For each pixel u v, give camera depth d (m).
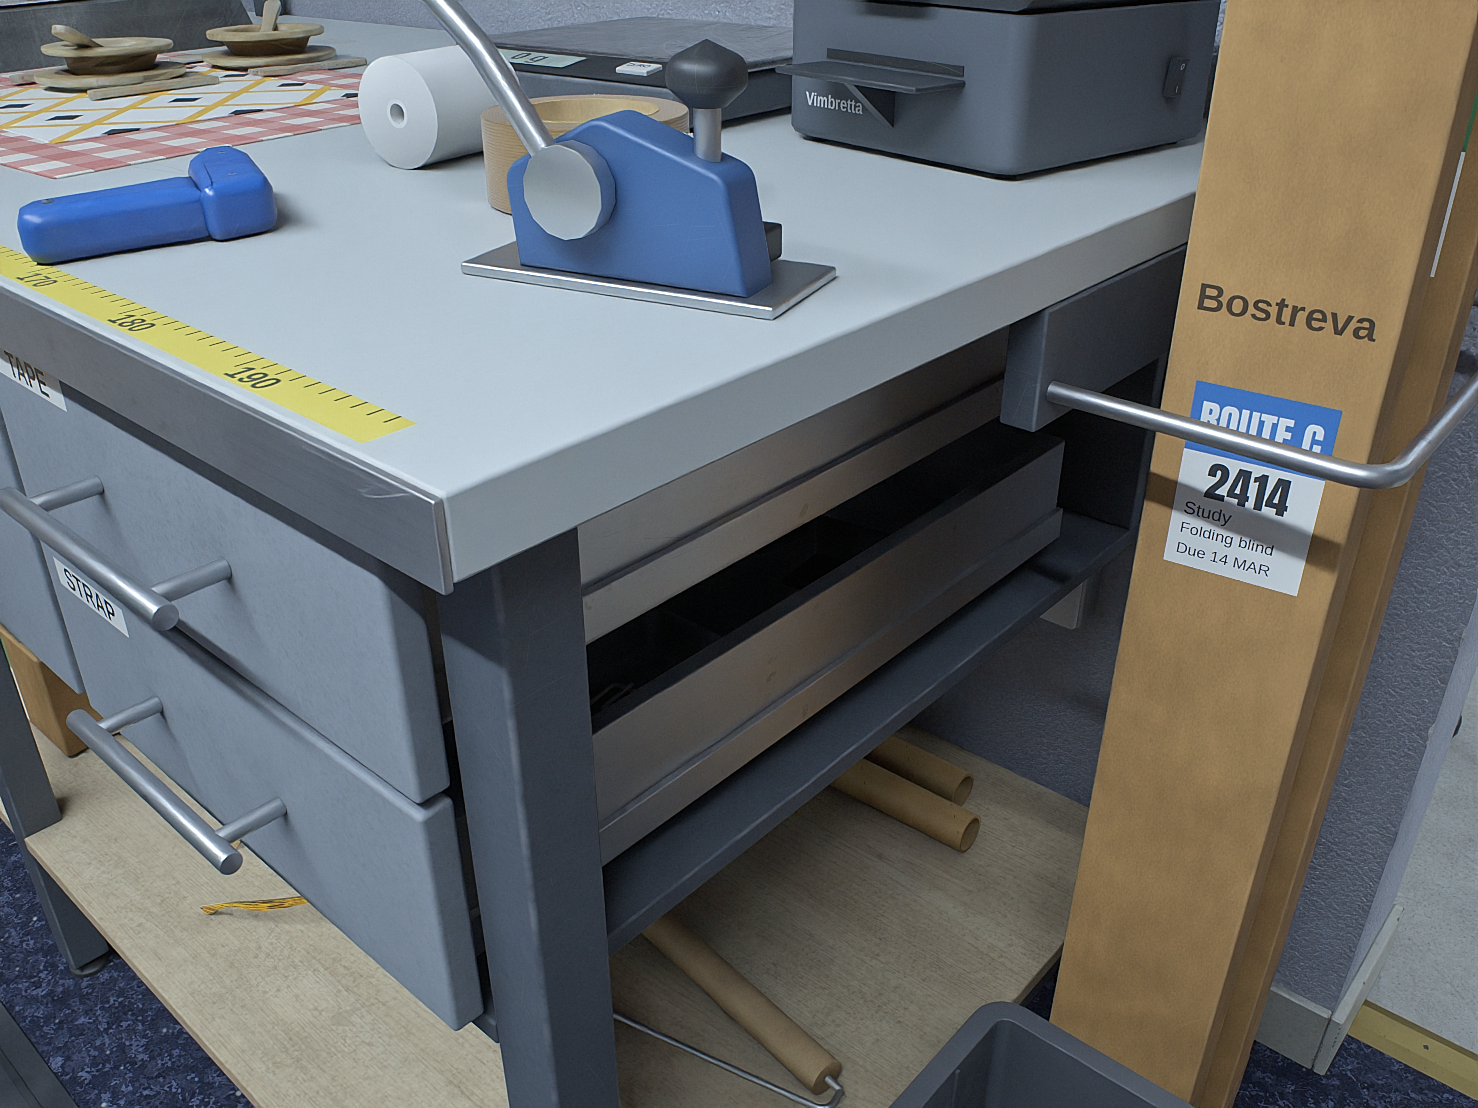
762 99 0.914
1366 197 0.577
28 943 1.363
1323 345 0.615
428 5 0.507
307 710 0.533
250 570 0.519
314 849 0.593
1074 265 0.635
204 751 0.652
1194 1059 0.849
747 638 0.667
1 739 1.163
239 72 1.190
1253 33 0.576
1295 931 1.180
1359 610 0.797
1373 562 0.779
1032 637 1.266
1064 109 0.738
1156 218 0.695
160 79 1.106
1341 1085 1.198
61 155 0.832
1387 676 1.028
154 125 0.926
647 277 0.532
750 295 0.519
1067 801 1.264
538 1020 0.535
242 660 0.564
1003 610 0.892
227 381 0.452
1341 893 1.131
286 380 0.451
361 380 0.452
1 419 0.699
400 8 1.573
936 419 0.734
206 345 0.486
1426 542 0.967
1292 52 0.570
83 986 1.310
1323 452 0.635
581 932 0.529
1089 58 0.736
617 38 1.013
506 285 0.555
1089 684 1.240
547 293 0.544
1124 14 0.742
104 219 0.593
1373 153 0.567
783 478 0.643
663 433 0.435
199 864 1.183
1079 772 1.289
